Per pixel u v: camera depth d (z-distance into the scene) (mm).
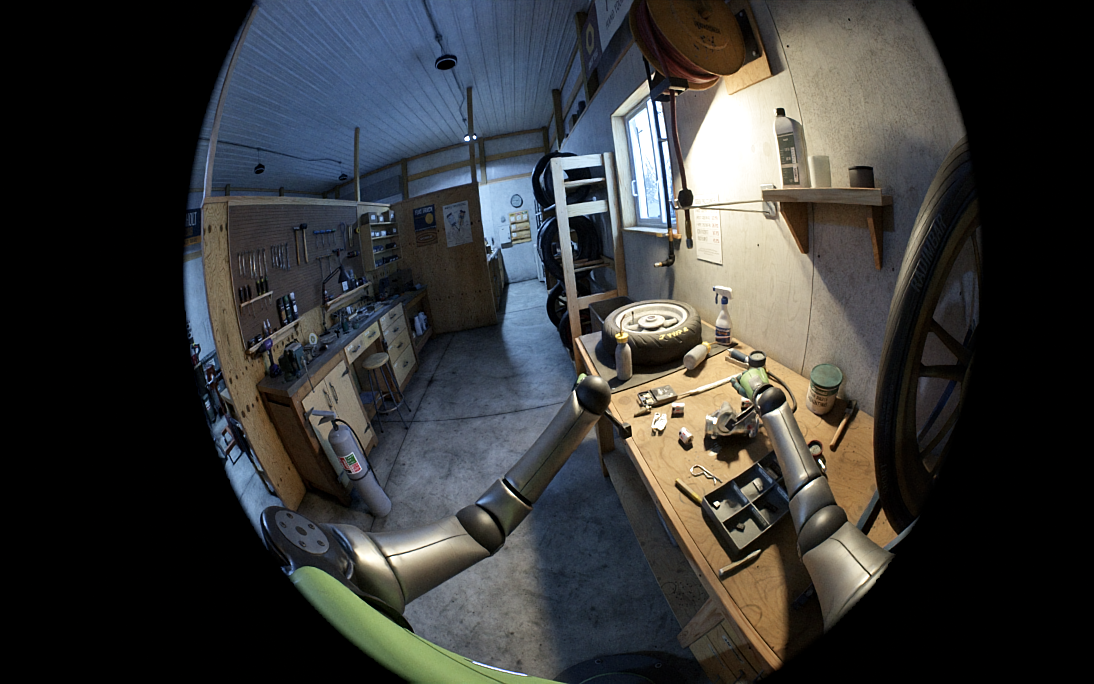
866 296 448
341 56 1683
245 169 1551
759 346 969
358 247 2789
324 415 903
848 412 436
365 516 916
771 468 449
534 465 401
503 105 5253
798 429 351
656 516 987
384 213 3568
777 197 614
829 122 492
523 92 4887
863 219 441
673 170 1484
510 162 7449
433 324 4236
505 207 7401
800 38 474
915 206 234
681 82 674
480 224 4386
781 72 615
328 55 1489
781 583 164
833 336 584
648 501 1088
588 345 1351
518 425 2139
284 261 1264
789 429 360
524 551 1006
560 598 721
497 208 7354
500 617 571
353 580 52
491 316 4596
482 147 7065
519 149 7469
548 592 755
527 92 4928
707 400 799
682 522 417
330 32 1202
